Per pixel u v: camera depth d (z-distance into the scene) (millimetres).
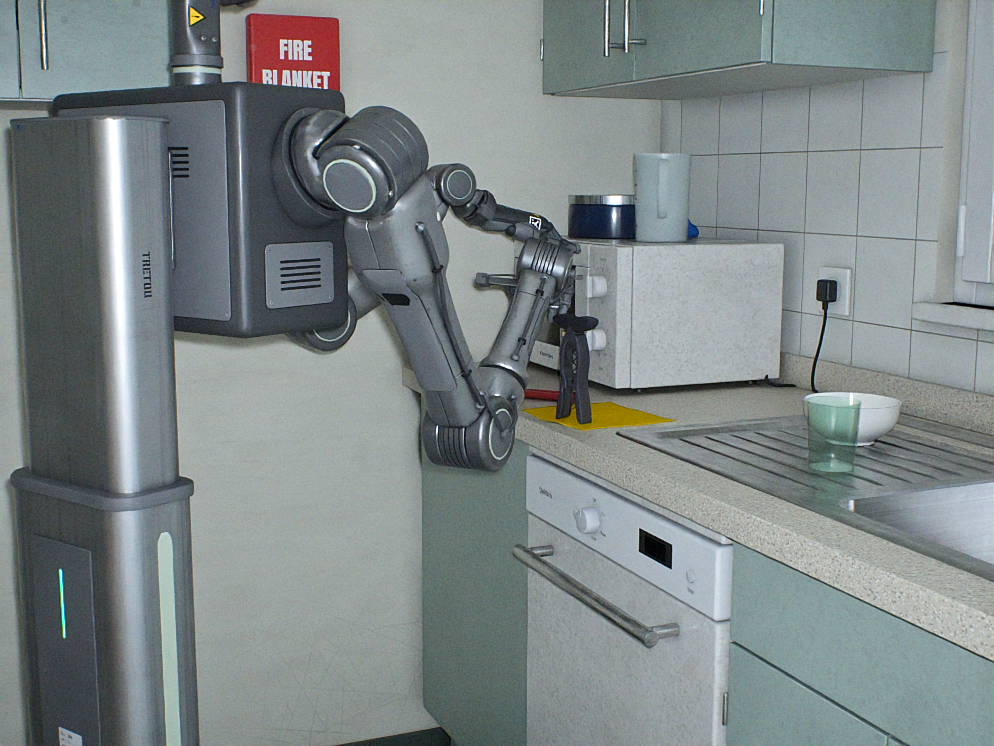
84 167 1365
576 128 2681
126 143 1356
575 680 1955
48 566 1471
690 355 2266
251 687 2571
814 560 1322
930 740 1228
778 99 2353
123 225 1366
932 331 2007
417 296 1496
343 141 1382
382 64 2492
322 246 1506
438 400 1624
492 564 2284
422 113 2540
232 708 2561
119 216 1362
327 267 1516
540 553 1993
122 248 1368
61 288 1417
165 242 1412
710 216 2594
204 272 1443
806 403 1831
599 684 1877
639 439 1829
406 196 1421
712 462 1686
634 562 1744
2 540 2334
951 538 1569
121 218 1363
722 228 2555
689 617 1622
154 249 1400
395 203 1409
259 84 1409
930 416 2000
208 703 2539
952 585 1175
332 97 1499
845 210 2191
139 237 1381
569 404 1996
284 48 2370
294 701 2613
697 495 1534
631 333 2215
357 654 2655
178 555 1450
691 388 2312
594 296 2226
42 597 1487
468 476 2372
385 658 2682
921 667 1234
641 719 1760
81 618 1444
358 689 2667
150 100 1465
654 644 1619
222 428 2470
